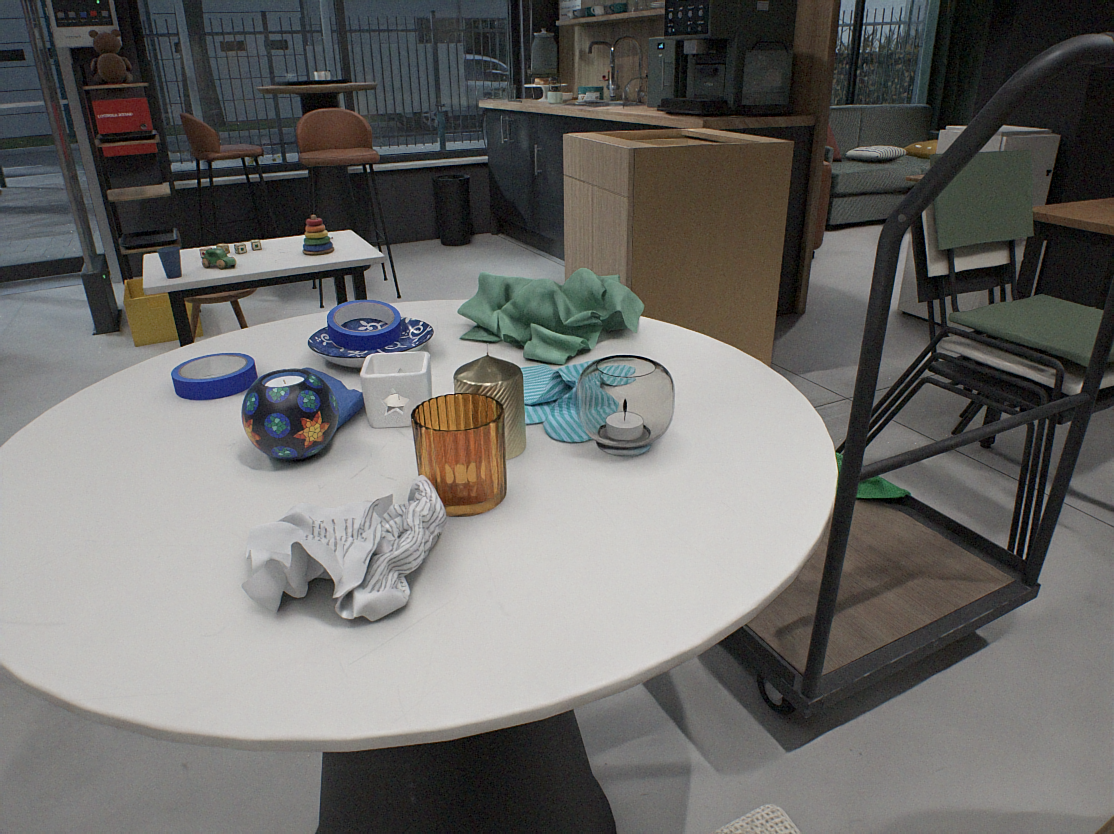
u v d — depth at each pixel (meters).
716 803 1.227
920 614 1.398
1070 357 1.490
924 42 6.540
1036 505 1.547
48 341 3.420
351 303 1.037
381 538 0.538
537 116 4.357
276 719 0.444
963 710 1.390
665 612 0.530
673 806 1.224
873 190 5.404
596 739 1.353
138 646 0.500
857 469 1.031
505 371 0.713
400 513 0.590
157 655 0.493
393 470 0.720
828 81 3.166
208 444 0.774
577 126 3.966
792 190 3.340
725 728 1.370
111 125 4.038
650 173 2.360
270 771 1.291
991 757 1.290
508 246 5.026
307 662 0.488
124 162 4.225
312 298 3.971
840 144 5.953
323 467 0.727
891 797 1.226
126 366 3.102
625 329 1.090
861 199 5.394
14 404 2.759
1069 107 3.086
